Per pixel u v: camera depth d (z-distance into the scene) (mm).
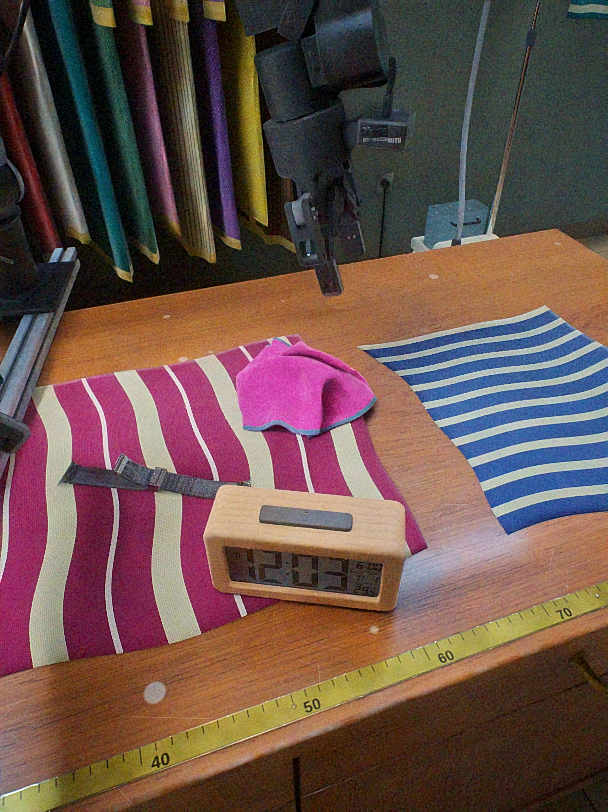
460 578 453
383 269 844
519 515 498
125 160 1600
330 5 445
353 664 402
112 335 717
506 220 2722
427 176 2441
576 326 725
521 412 601
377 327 727
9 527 493
